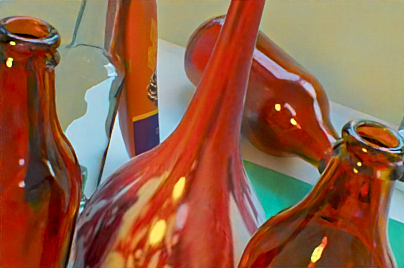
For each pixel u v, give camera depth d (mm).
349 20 998
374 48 1004
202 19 1050
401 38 990
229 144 468
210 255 466
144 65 586
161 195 469
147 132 613
